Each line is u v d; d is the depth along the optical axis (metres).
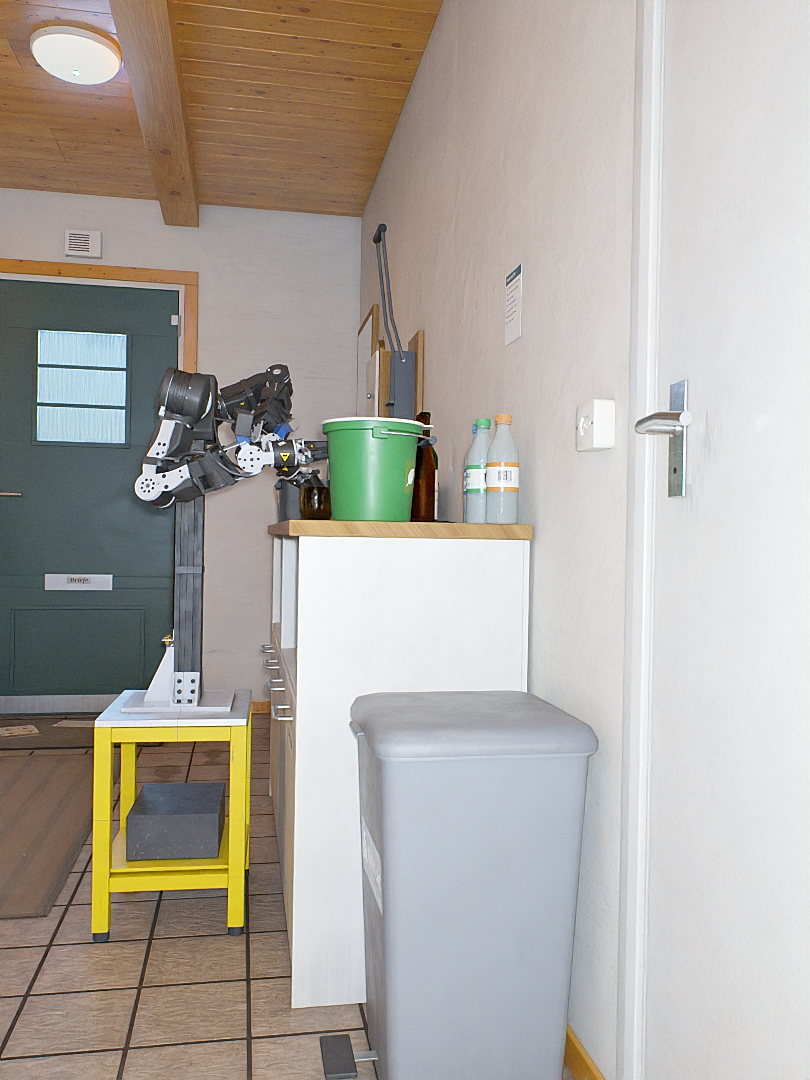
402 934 1.287
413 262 2.989
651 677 1.214
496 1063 1.323
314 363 4.334
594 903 1.391
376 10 2.641
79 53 2.798
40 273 4.088
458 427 2.324
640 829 1.220
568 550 1.527
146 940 1.892
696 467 1.104
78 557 4.147
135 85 2.886
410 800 1.277
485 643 1.691
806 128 0.897
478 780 1.294
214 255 4.243
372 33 2.762
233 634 4.276
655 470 1.213
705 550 1.079
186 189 3.756
